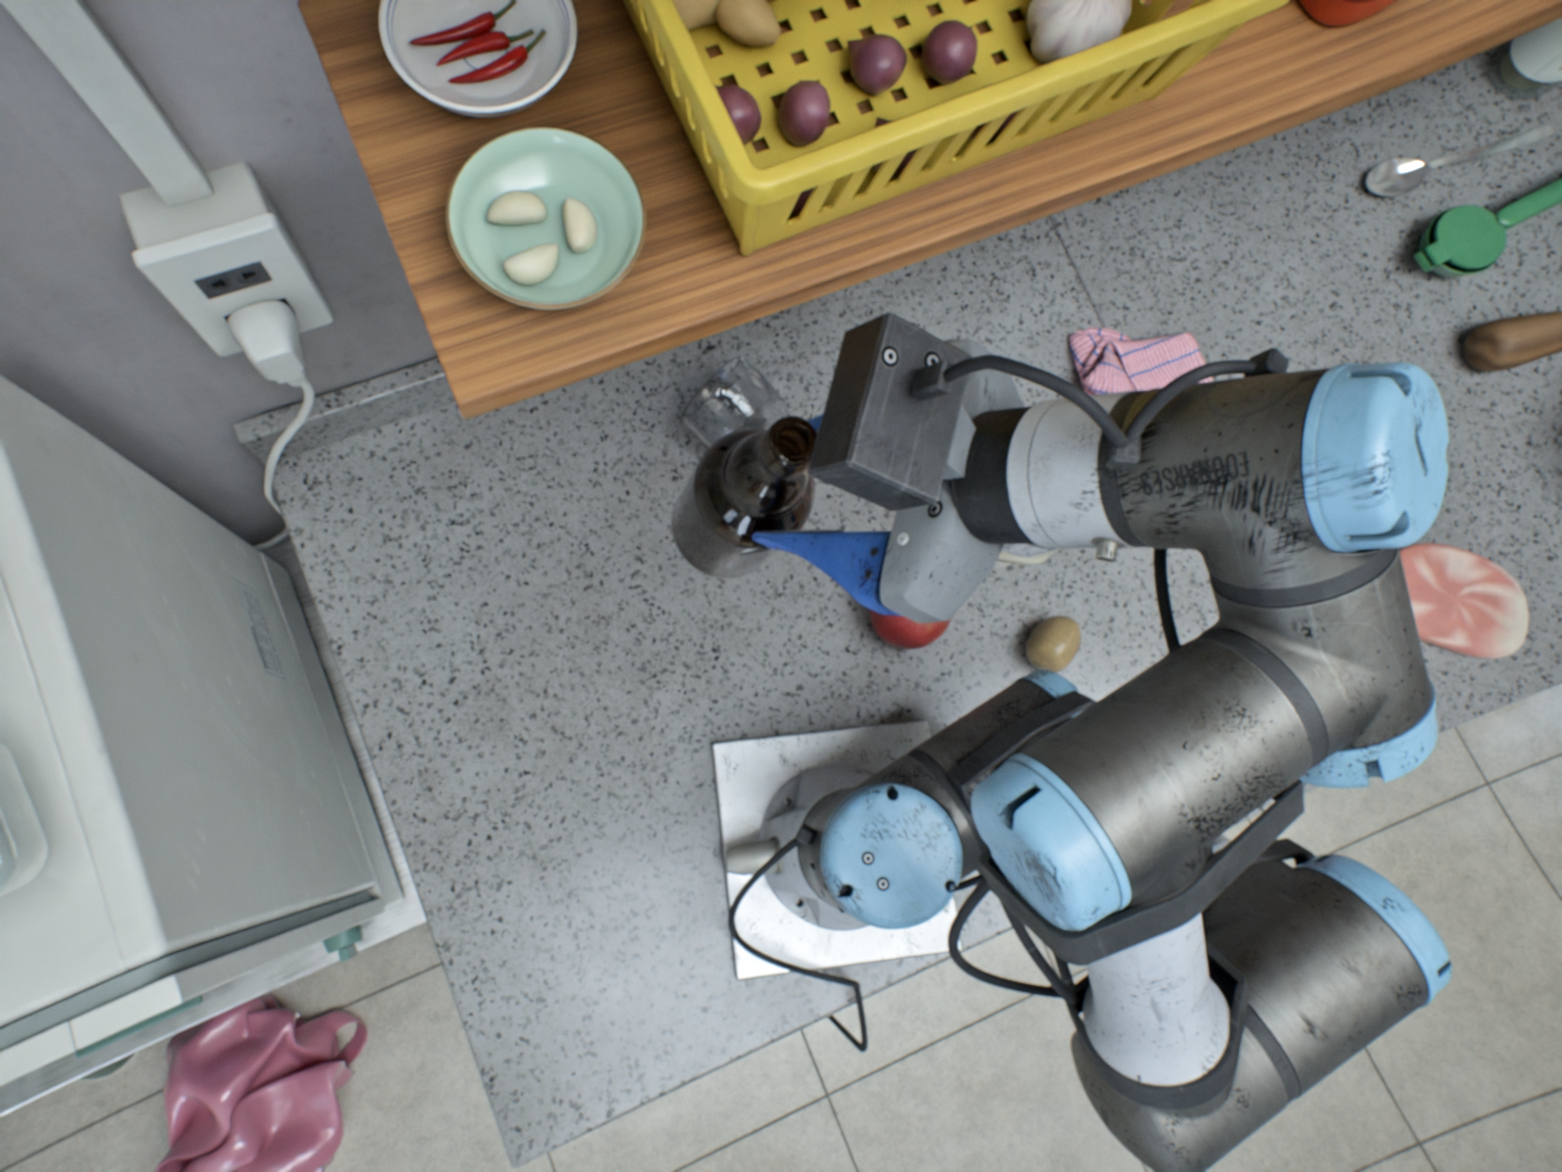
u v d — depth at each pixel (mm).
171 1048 1500
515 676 911
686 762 911
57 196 574
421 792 884
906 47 532
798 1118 1633
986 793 400
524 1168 1581
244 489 1003
